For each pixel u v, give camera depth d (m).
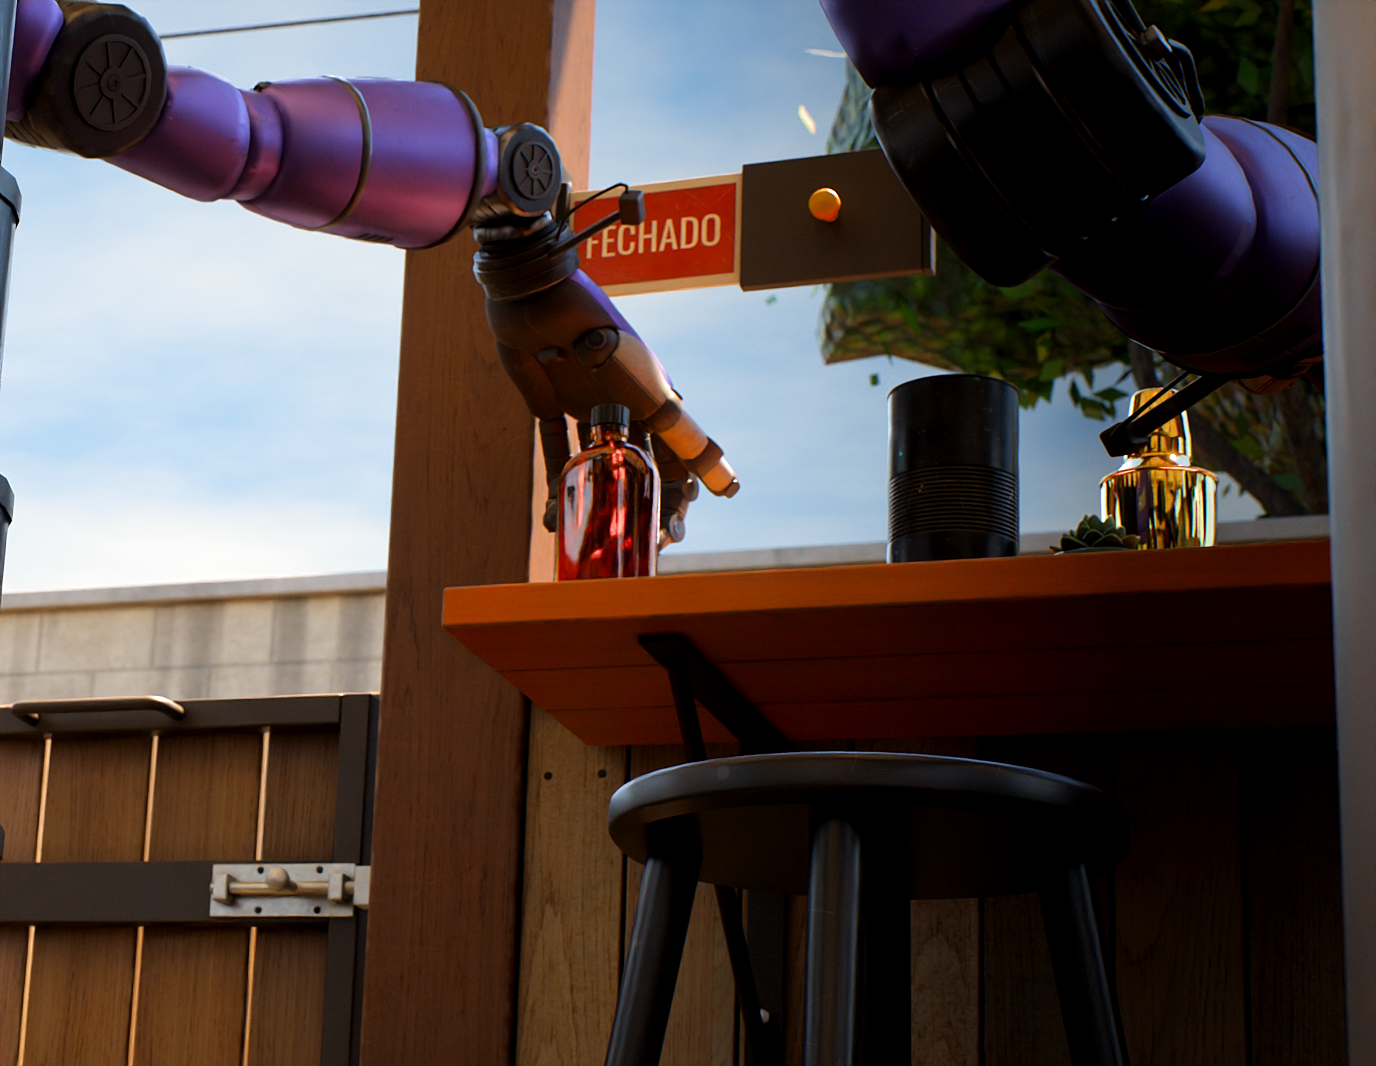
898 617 2.032
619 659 2.204
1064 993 1.751
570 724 2.419
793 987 2.369
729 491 2.513
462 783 2.539
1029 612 1.994
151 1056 2.701
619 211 2.334
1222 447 9.496
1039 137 1.262
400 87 2.310
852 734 2.371
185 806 2.757
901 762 1.682
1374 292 0.849
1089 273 1.370
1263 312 1.480
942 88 1.286
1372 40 0.870
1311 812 2.224
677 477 2.517
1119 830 1.740
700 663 2.170
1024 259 1.302
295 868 2.650
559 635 2.152
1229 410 11.836
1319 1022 2.181
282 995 2.657
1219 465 9.501
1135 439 1.765
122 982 2.736
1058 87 1.253
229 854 2.722
